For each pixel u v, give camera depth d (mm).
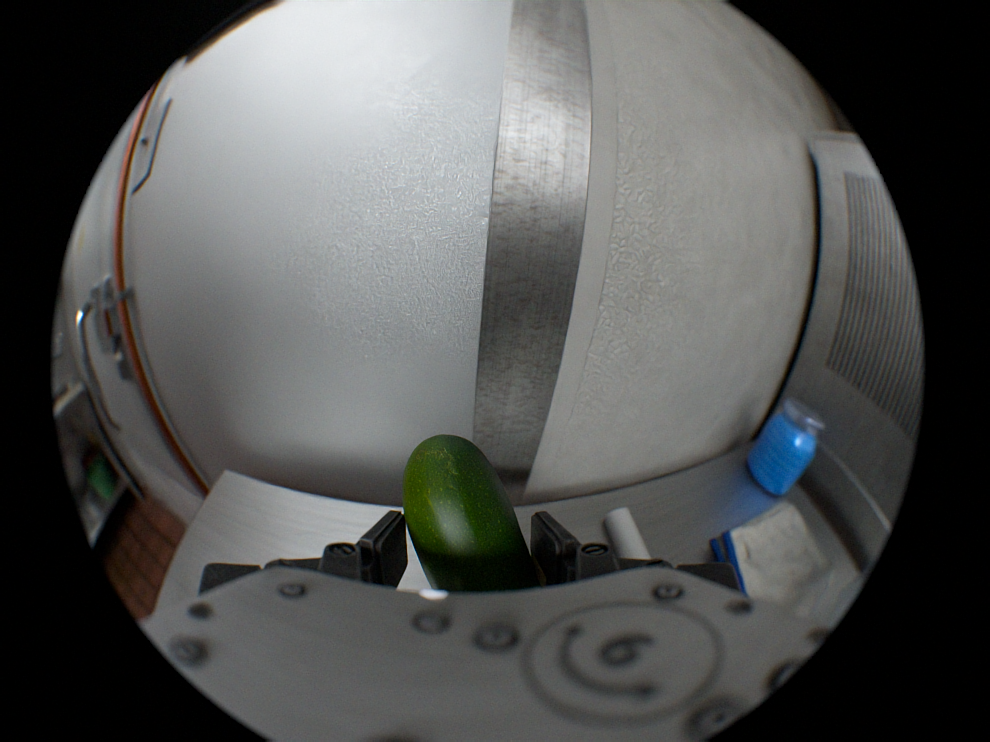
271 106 59
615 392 198
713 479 213
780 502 140
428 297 147
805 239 132
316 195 106
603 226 134
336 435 187
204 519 96
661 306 166
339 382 165
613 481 265
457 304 152
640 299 162
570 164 112
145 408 135
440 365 169
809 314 203
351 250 127
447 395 180
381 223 123
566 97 88
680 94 75
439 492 88
